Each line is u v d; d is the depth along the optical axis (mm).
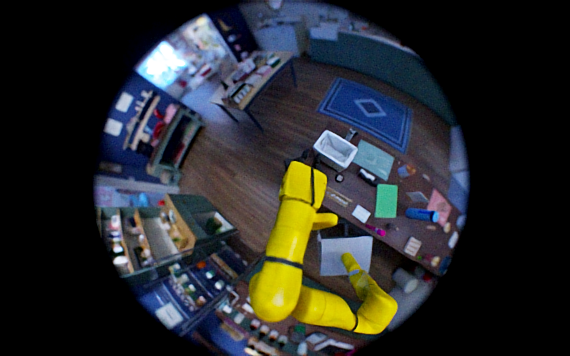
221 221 1872
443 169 1039
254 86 1224
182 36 1907
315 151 714
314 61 1992
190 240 1072
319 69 1929
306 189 238
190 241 1071
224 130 2292
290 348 525
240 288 825
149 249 723
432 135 1151
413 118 1299
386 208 617
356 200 692
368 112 1562
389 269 1151
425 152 1197
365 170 699
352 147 614
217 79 2882
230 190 2025
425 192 536
